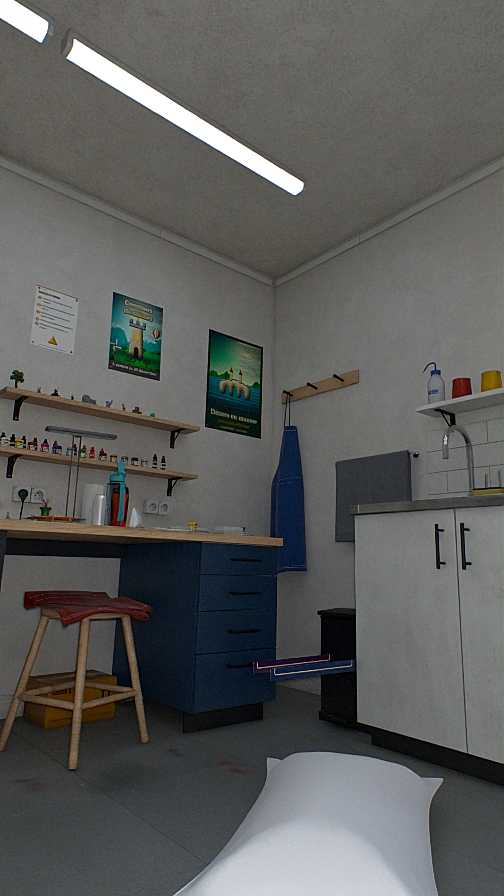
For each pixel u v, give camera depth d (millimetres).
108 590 2775
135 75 2260
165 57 2205
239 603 2406
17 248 2727
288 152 2674
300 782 1342
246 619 2418
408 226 3021
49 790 1659
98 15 2052
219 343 3436
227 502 3309
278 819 1146
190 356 3286
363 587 2221
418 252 2945
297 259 3580
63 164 2800
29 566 2557
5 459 2555
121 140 2631
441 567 1982
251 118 2482
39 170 2849
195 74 2274
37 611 2552
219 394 3381
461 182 2793
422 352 2831
